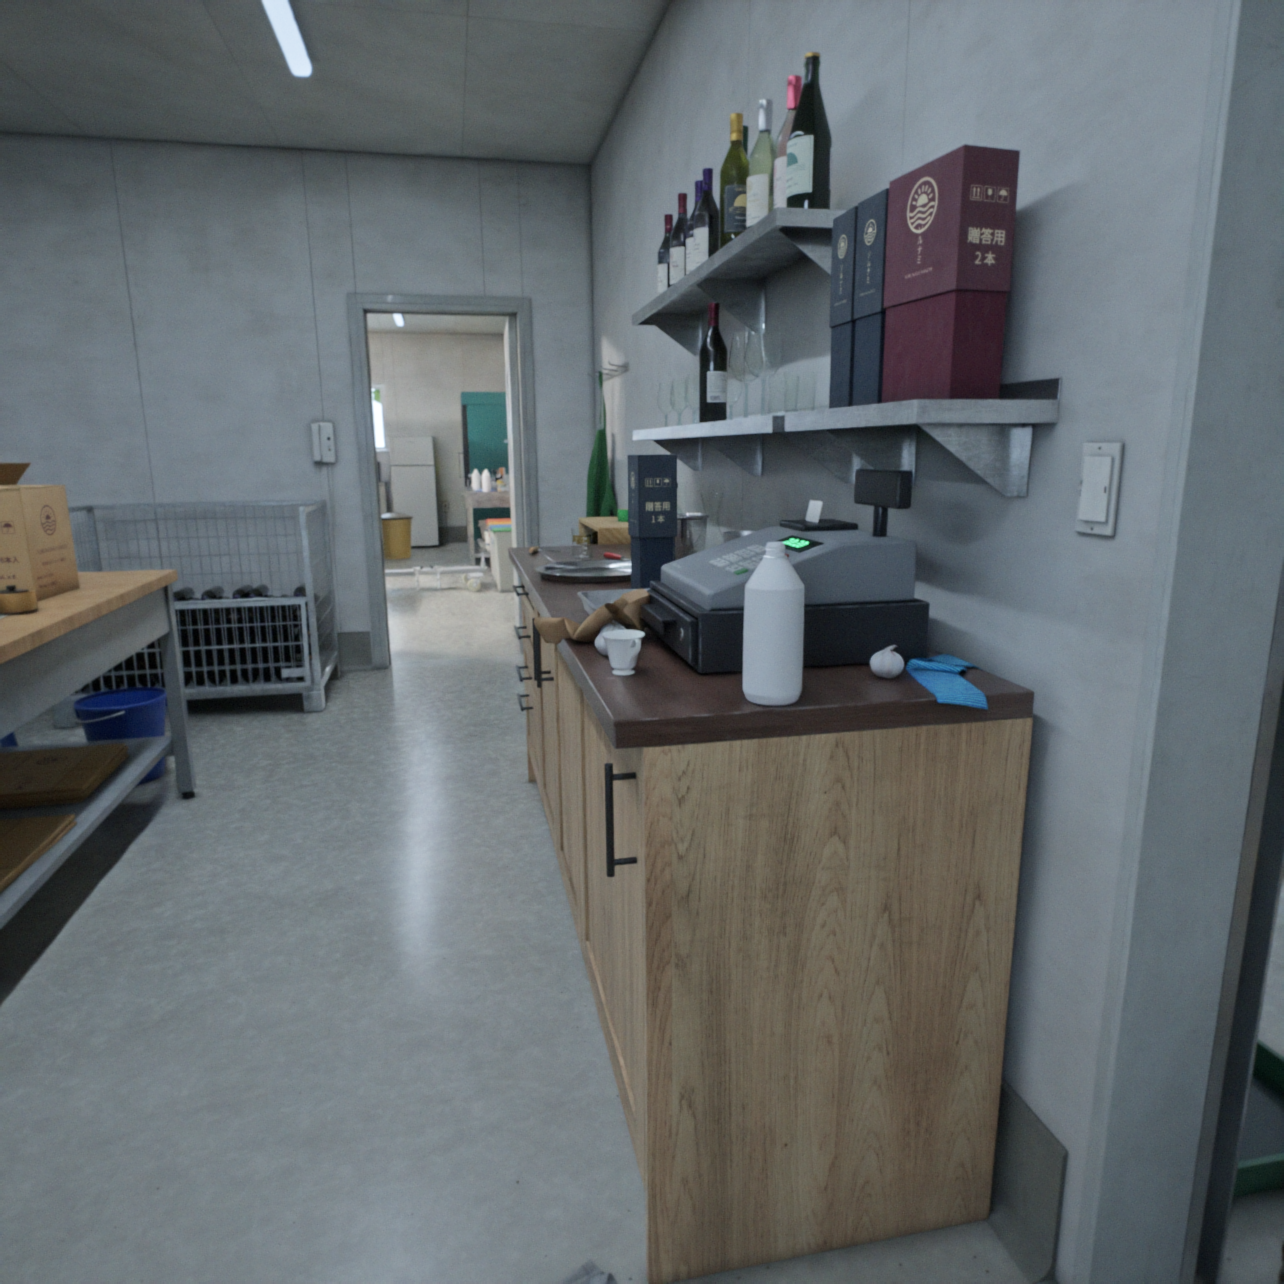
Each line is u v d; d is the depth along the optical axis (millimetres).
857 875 1330
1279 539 1124
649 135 3664
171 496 5000
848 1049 1393
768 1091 1378
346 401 5085
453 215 5000
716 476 2990
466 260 5062
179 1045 1994
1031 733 1401
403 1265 1450
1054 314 1297
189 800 3402
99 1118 1777
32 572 2586
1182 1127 1302
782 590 1220
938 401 1256
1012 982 1485
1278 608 1146
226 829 3136
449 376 12391
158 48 3576
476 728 4252
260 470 5067
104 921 2526
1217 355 1052
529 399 5278
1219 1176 1371
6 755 3052
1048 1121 1410
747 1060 1358
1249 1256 1452
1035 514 1363
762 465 2544
